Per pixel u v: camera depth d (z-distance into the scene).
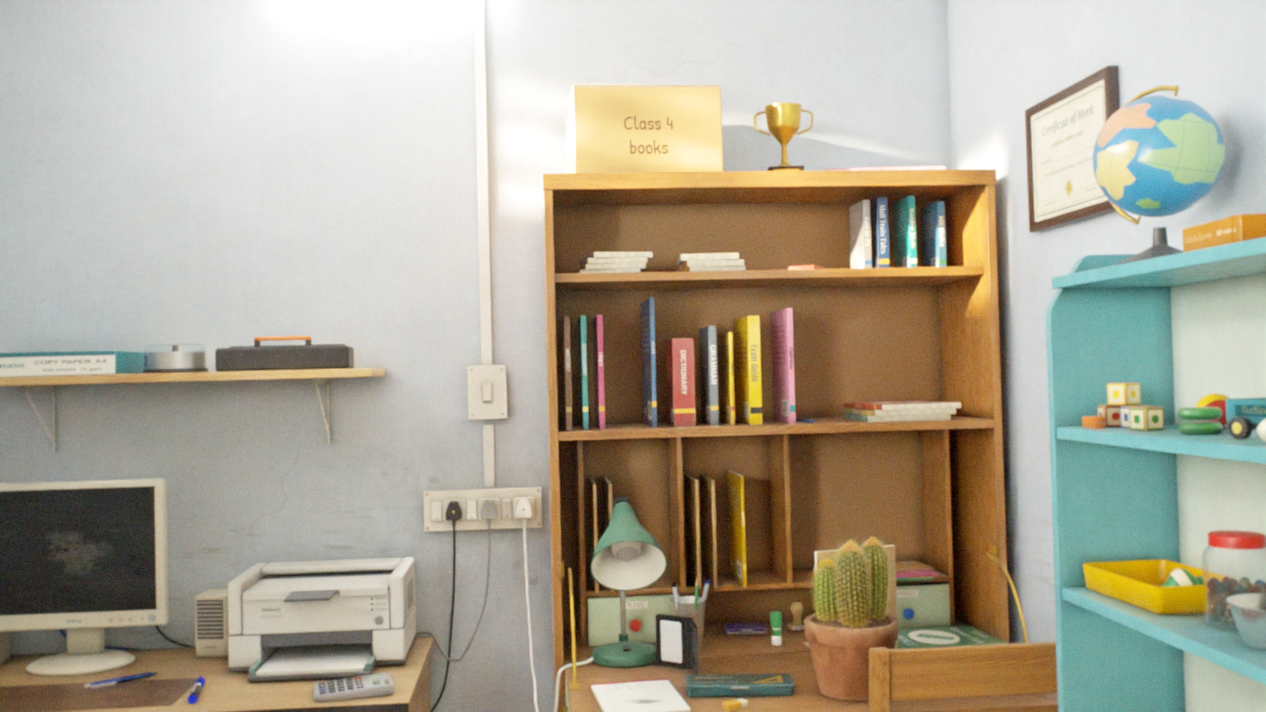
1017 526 2.492
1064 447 1.818
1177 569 1.649
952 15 2.802
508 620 2.709
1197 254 1.422
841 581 2.069
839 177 2.456
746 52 2.790
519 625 2.711
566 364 2.470
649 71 2.770
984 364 2.521
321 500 2.681
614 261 2.488
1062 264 2.252
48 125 2.651
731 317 2.751
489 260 2.716
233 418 2.669
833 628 2.066
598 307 2.725
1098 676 1.814
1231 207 1.706
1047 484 2.341
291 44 2.701
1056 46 2.256
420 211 2.716
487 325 2.712
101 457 2.643
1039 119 2.300
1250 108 1.656
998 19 2.530
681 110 2.484
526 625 2.713
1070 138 2.172
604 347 2.724
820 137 2.800
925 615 2.597
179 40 2.680
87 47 2.663
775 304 2.760
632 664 2.348
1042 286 2.343
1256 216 1.399
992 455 2.489
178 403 2.660
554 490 2.395
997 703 2.040
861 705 2.048
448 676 2.695
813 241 2.772
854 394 2.771
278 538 2.671
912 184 2.469
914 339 2.786
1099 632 1.815
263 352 2.503
